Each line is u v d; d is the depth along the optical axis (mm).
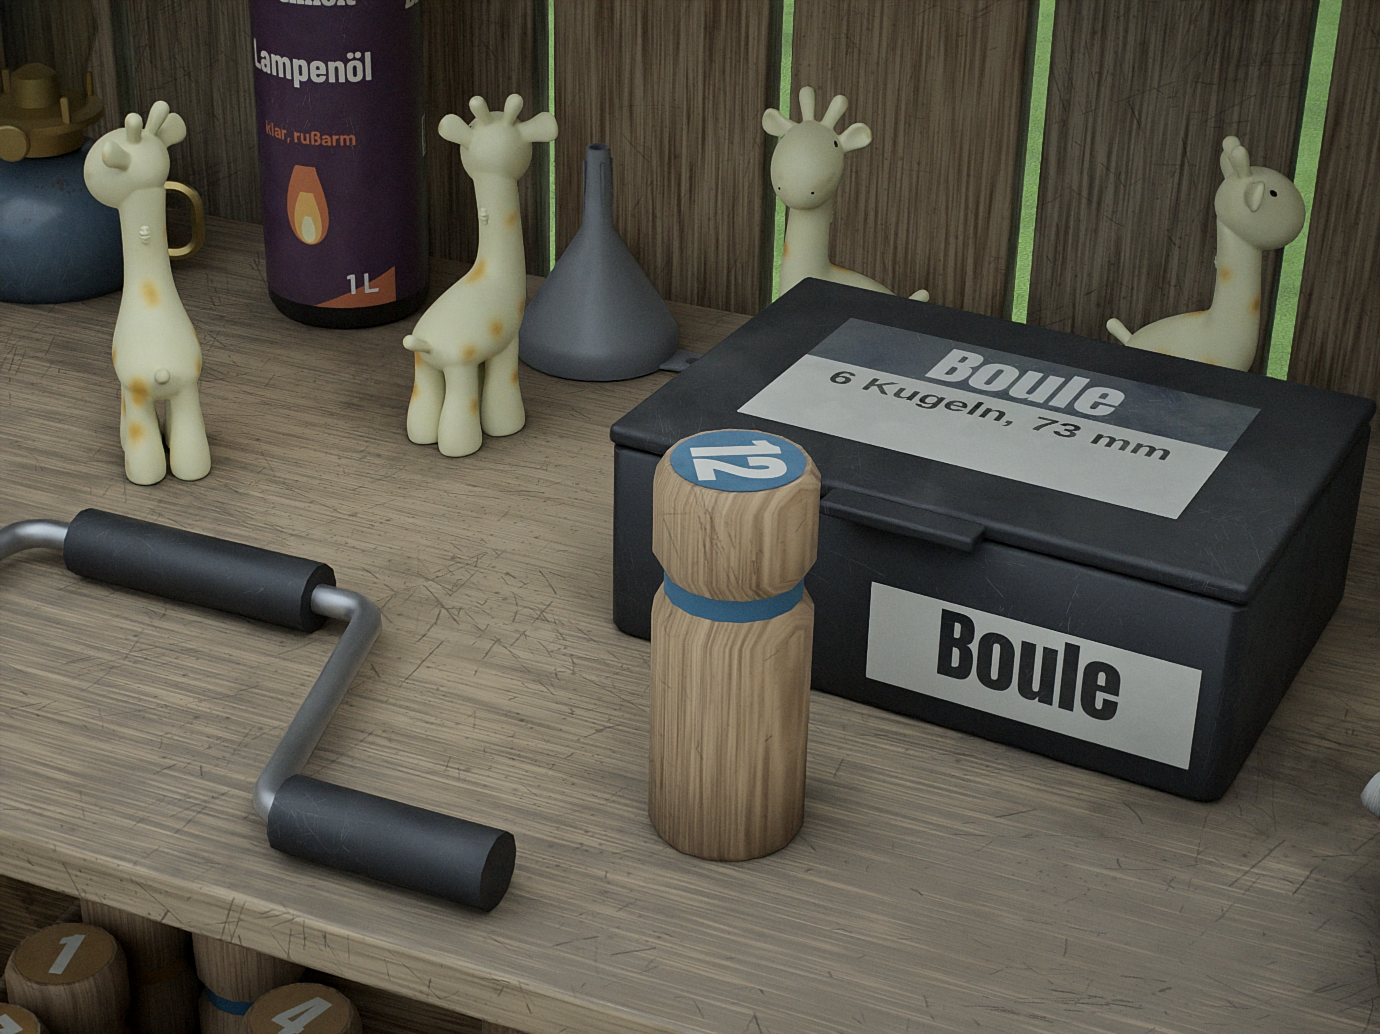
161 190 1057
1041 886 829
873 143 1213
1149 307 1192
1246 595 831
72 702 919
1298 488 895
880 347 998
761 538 779
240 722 909
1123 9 1134
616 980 781
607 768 887
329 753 892
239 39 1335
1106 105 1157
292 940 813
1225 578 834
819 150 1066
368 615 942
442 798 868
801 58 1209
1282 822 865
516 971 784
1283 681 925
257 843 842
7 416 1134
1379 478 1106
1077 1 1141
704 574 786
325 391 1164
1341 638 979
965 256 1219
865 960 792
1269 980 787
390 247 1213
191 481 1080
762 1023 763
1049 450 918
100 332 1220
